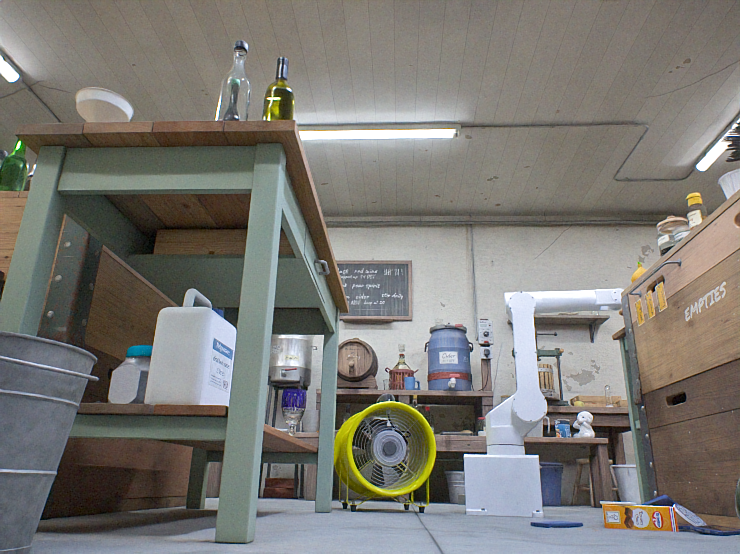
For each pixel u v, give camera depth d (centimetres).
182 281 171.2
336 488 415.5
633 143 378.7
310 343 419.1
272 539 101.2
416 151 393.9
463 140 380.1
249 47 303.5
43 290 114.5
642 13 275.7
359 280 469.3
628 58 304.5
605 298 237.1
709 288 165.0
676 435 185.3
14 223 157.0
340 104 347.2
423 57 307.5
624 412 368.7
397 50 303.0
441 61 310.1
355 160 406.7
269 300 107.8
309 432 362.0
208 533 109.8
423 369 442.3
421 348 448.2
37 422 70.6
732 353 153.5
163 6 278.7
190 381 113.7
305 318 229.5
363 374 394.7
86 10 282.2
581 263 465.1
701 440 169.9
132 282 179.9
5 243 155.0
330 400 215.0
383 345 450.7
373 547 92.3
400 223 479.4
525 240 475.0
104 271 162.9
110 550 79.8
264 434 136.9
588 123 359.2
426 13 278.9
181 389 113.4
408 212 481.8
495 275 465.7
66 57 314.1
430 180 430.7
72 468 147.3
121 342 173.0
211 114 359.7
